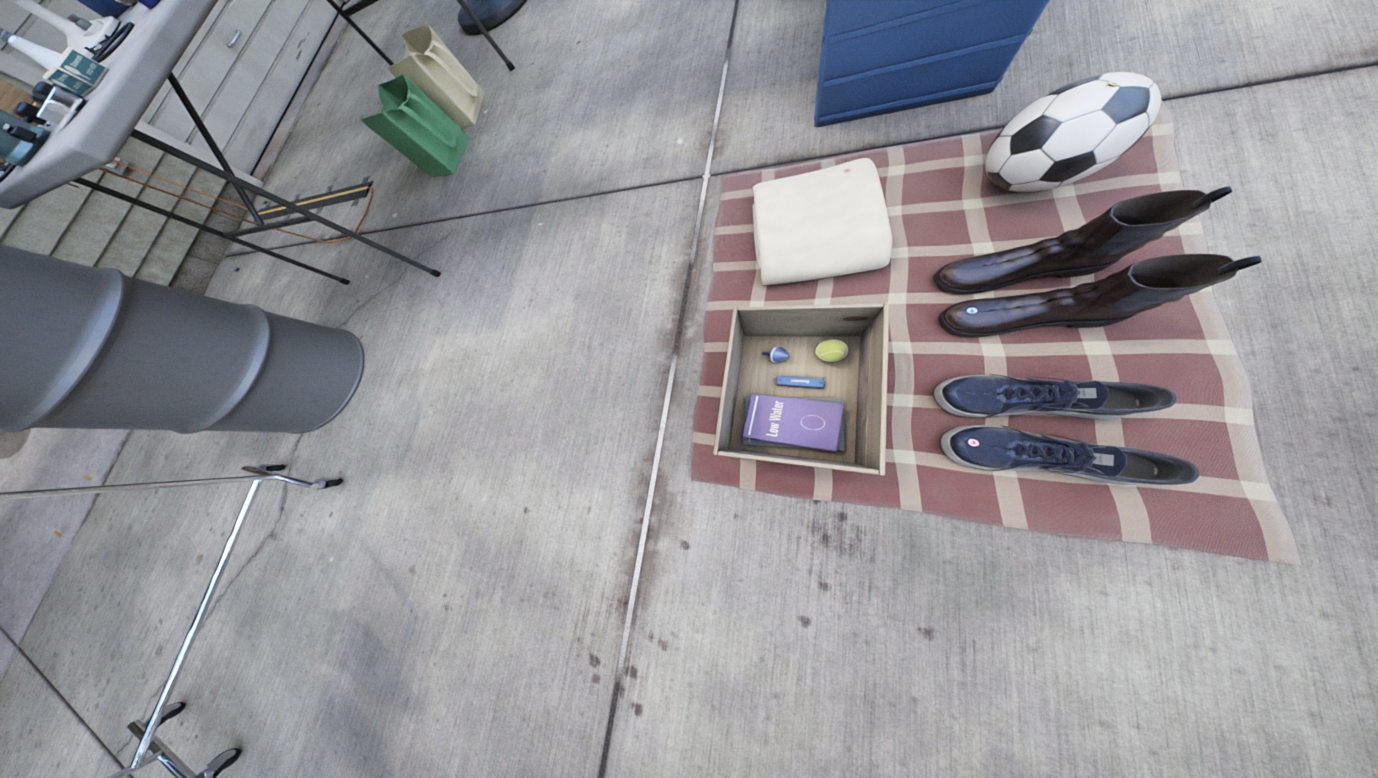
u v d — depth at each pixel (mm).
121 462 1811
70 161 667
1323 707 459
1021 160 641
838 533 690
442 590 956
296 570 1165
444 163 1473
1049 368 647
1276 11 689
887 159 862
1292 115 637
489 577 919
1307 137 621
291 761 964
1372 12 639
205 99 2130
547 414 1002
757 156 1008
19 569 1861
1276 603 494
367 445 1219
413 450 1139
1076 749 517
